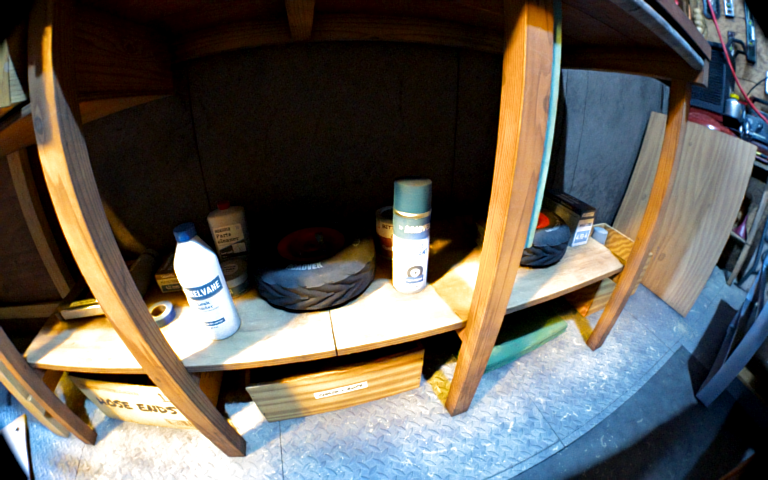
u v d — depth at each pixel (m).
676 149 0.393
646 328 0.726
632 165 1.018
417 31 0.557
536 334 0.743
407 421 0.569
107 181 0.517
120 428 0.428
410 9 0.486
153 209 0.597
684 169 0.751
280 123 0.608
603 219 1.114
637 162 0.979
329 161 0.685
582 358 0.675
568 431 0.490
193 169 0.591
